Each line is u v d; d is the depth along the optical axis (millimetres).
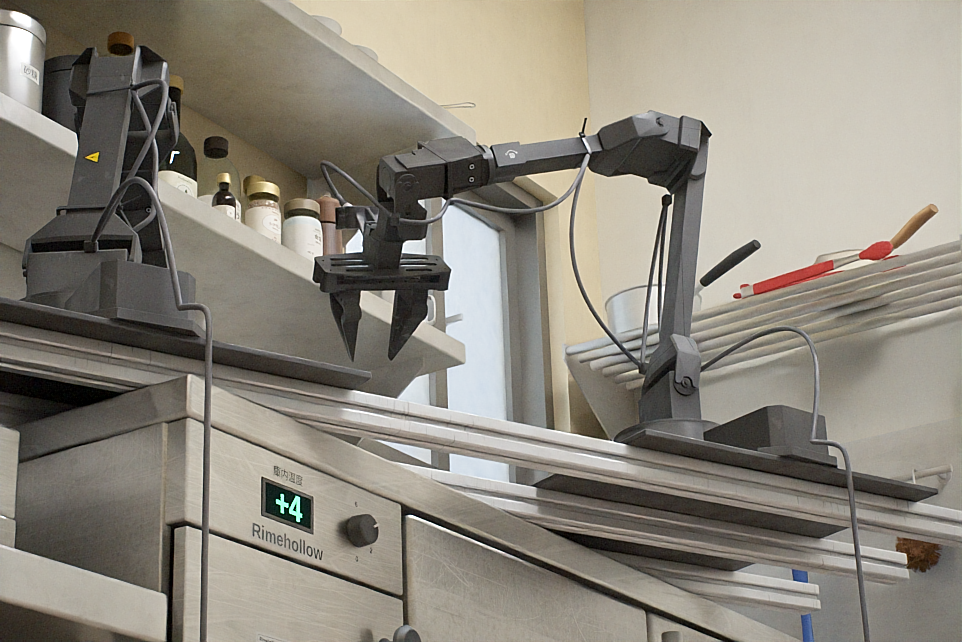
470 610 1858
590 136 2224
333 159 2861
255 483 1637
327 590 1685
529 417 3434
